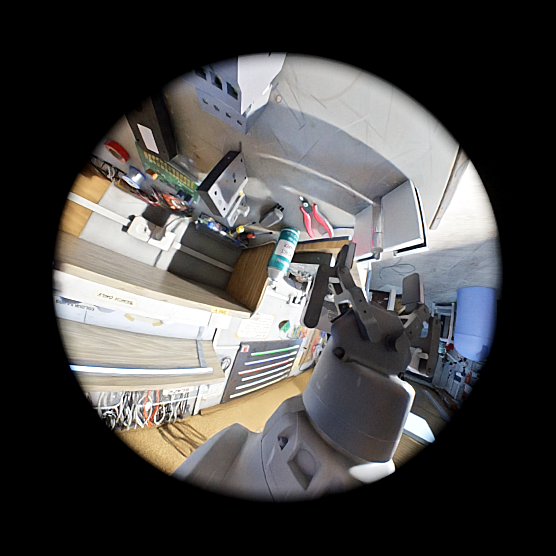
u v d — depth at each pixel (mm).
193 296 263
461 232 479
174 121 90
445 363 1650
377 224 121
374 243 119
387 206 117
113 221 257
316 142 99
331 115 69
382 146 75
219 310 270
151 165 160
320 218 215
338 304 105
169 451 259
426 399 1267
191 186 217
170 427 362
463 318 816
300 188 176
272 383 1042
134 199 291
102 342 207
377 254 141
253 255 523
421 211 84
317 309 84
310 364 1710
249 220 338
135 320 339
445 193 75
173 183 214
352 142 85
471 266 615
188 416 462
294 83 52
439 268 912
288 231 294
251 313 344
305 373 1490
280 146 116
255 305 374
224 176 131
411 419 824
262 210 272
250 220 336
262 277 404
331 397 52
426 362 57
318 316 82
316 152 111
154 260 385
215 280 591
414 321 66
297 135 98
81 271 88
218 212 163
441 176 65
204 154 145
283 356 1071
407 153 68
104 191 210
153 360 281
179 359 351
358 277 456
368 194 136
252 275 460
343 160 108
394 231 102
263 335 883
